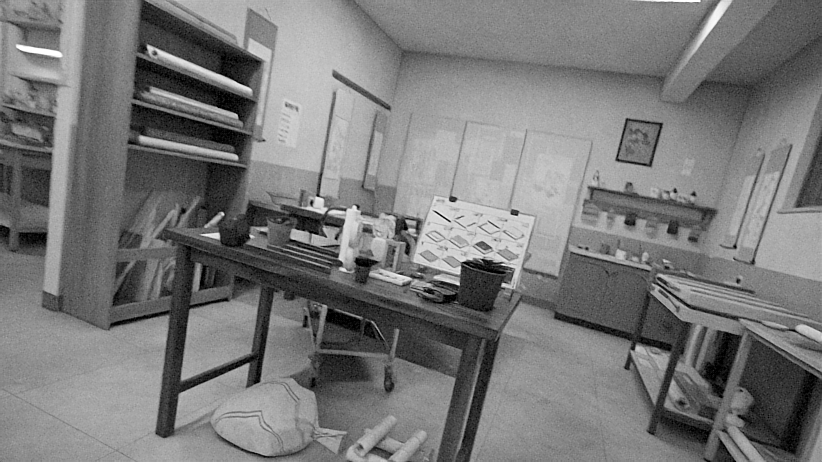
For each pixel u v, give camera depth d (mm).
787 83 3798
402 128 6055
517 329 4306
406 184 6037
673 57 4347
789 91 3714
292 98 4083
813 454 1526
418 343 3335
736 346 3437
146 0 2250
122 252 2455
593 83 5172
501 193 5594
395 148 6114
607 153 5177
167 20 2531
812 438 1604
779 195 3385
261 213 4068
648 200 5063
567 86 5275
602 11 3723
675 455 2416
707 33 3206
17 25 3909
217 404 1988
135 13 2212
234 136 3229
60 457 1496
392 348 2454
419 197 5983
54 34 3855
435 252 1746
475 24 4560
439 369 2923
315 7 4073
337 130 4820
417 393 2513
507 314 1366
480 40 4982
